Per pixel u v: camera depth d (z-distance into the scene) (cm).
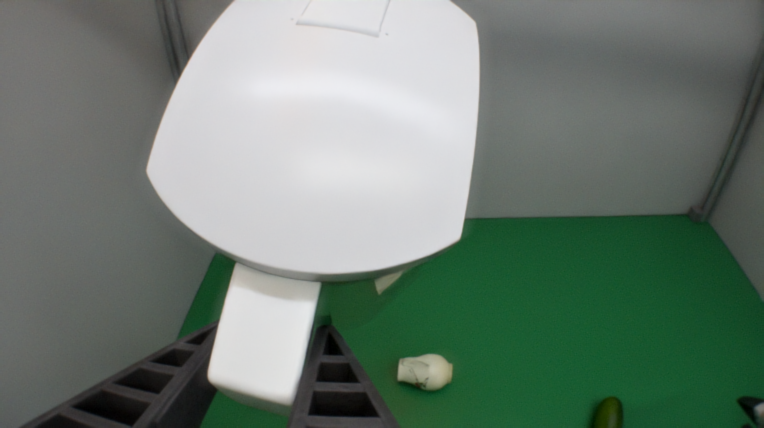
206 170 8.4
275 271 8.7
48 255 36.4
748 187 64.7
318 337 10.2
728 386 45.5
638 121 70.4
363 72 9.1
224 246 8.3
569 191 84.7
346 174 8.5
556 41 62.0
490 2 58.9
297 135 8.5
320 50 9.2
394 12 10.4
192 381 7.7
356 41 9.4
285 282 9.2
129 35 50.7
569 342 61.8
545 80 67.6
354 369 8.6
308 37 9.3
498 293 73.0
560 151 77.9
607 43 60.4
